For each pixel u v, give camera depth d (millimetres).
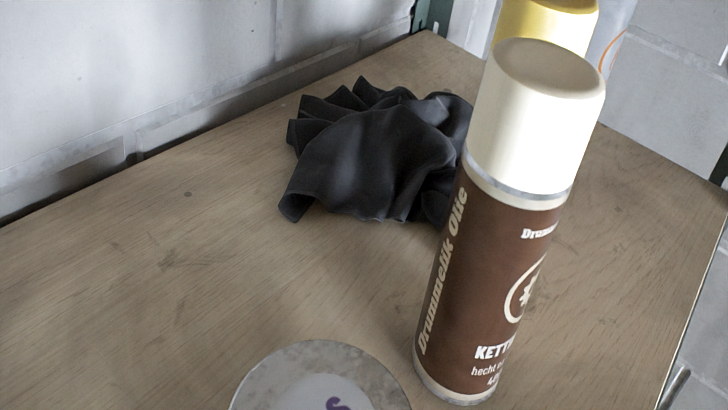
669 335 483
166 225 463
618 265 535
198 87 544
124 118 492
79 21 425
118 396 355
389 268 475
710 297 982
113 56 460
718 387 1034
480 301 347
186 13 499
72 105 449
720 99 872
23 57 403
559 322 469
